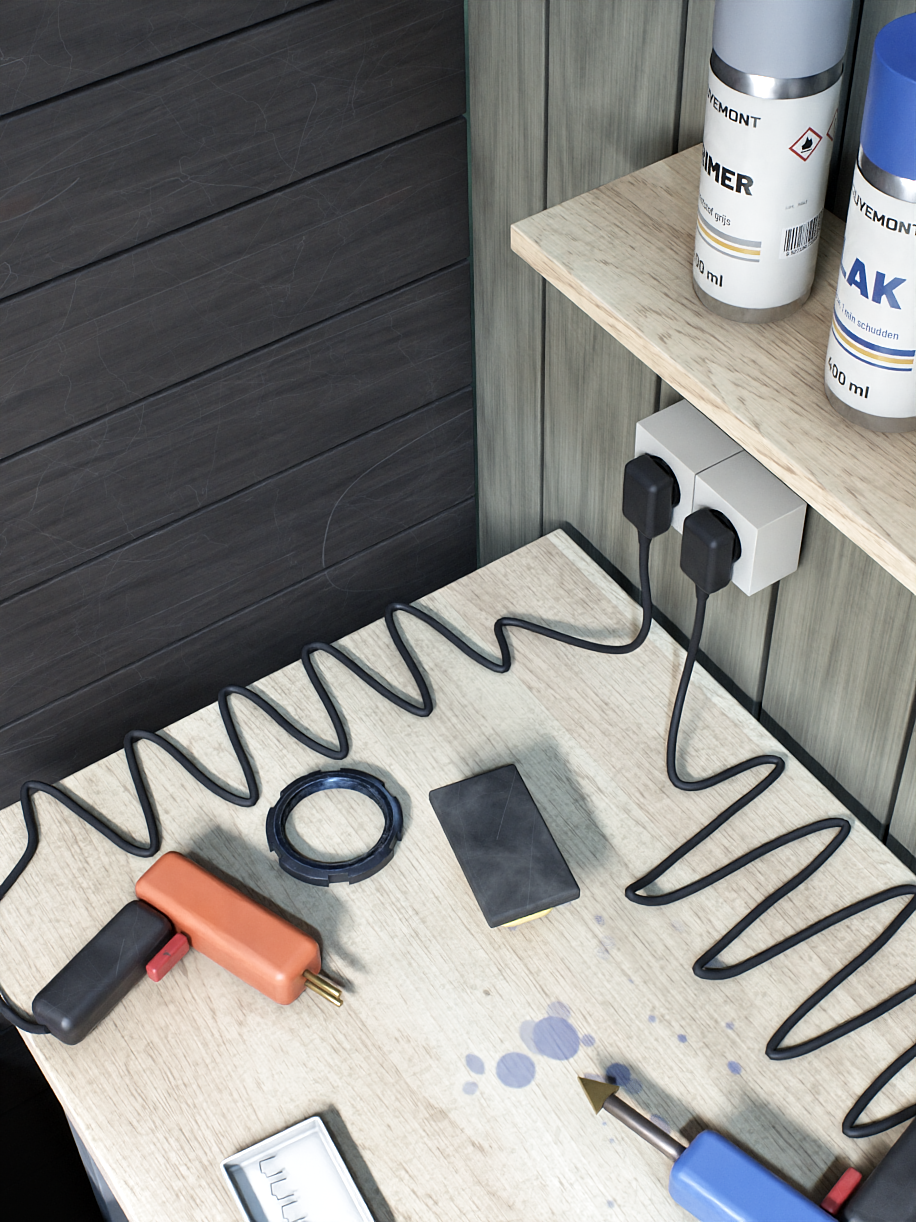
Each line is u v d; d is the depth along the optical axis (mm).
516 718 1460
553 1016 1282
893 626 1272
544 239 1109
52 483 1453
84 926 1343
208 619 1652
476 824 1343
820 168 986
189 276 1404
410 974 1308
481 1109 1238
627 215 1123
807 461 975
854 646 1324
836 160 1120
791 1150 1212
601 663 1495
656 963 1308
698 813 1393
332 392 1566
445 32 1400
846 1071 1248
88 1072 1265
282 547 1649
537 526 1678
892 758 1345
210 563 1609
